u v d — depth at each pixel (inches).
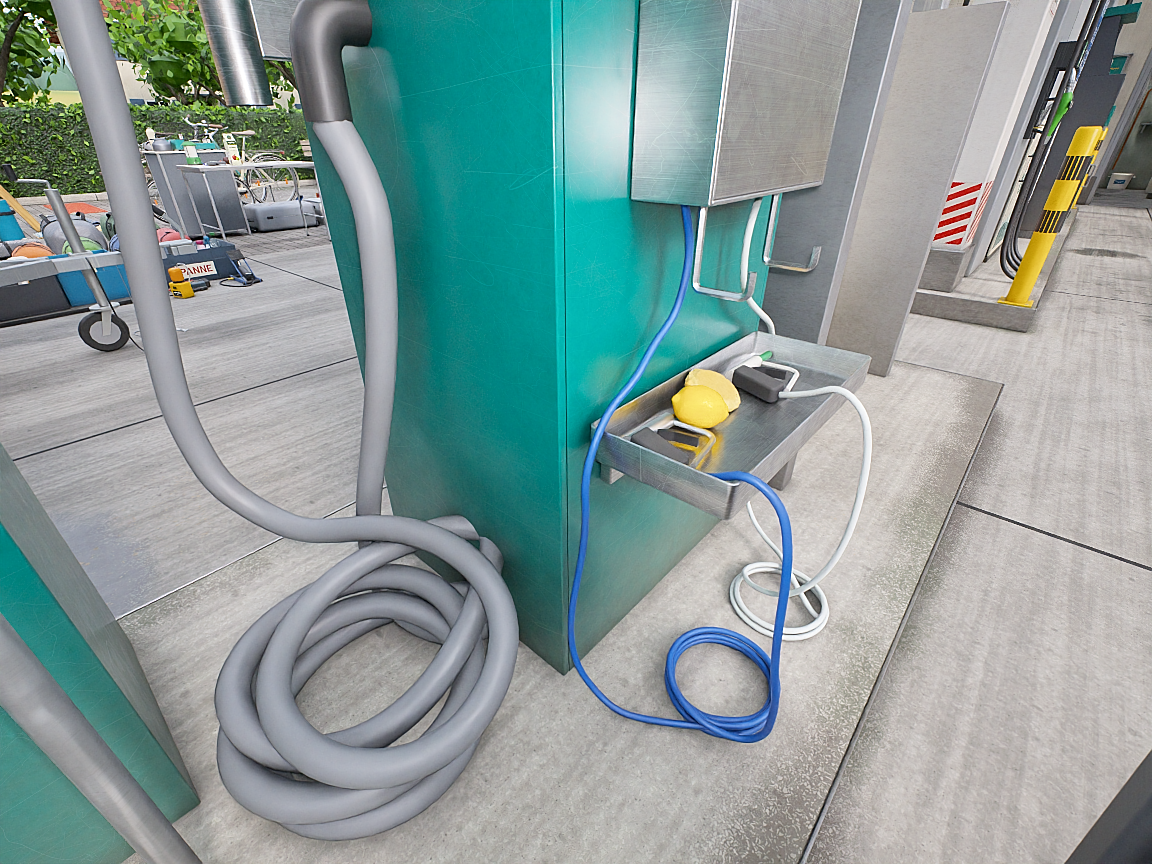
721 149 19.79
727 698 32.76
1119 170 350.94
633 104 21.10
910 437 60.45
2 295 115.93
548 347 23.04
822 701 32.54
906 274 68.71
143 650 36.22
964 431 61.54
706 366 33.23
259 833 26.64
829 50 23.75
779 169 24.00
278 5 24.93
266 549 44.99
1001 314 106.57
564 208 20.21
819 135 26.05
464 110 21.04
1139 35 249.48
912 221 66.14
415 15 20.88
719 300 32.71
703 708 32.21
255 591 40.84
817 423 27.80
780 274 43.73
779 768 29.13
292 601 33.43
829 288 41.59
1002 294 112.63
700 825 26.77
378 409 30.90
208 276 149.04
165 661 35.45
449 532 32.21
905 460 56.24
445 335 28.22
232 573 42.55
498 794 28.11
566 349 23.12
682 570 42.39
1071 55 102.36
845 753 29.88
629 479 31.73
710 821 26.92
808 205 40.35
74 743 17.37
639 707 32.30
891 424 63.17
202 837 26.51
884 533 46.07
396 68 22.81
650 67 20.05
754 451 26.79
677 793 28.08
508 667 28.04
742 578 40.70
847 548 44.45
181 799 26.89
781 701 32.56
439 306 27.55
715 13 17.88
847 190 38.25
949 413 65.49
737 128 20.14
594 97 19.42
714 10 17.86
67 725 17.08
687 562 43.17
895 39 33.78
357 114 25.99
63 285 124.61
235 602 39.89
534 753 29.96
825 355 34.88
